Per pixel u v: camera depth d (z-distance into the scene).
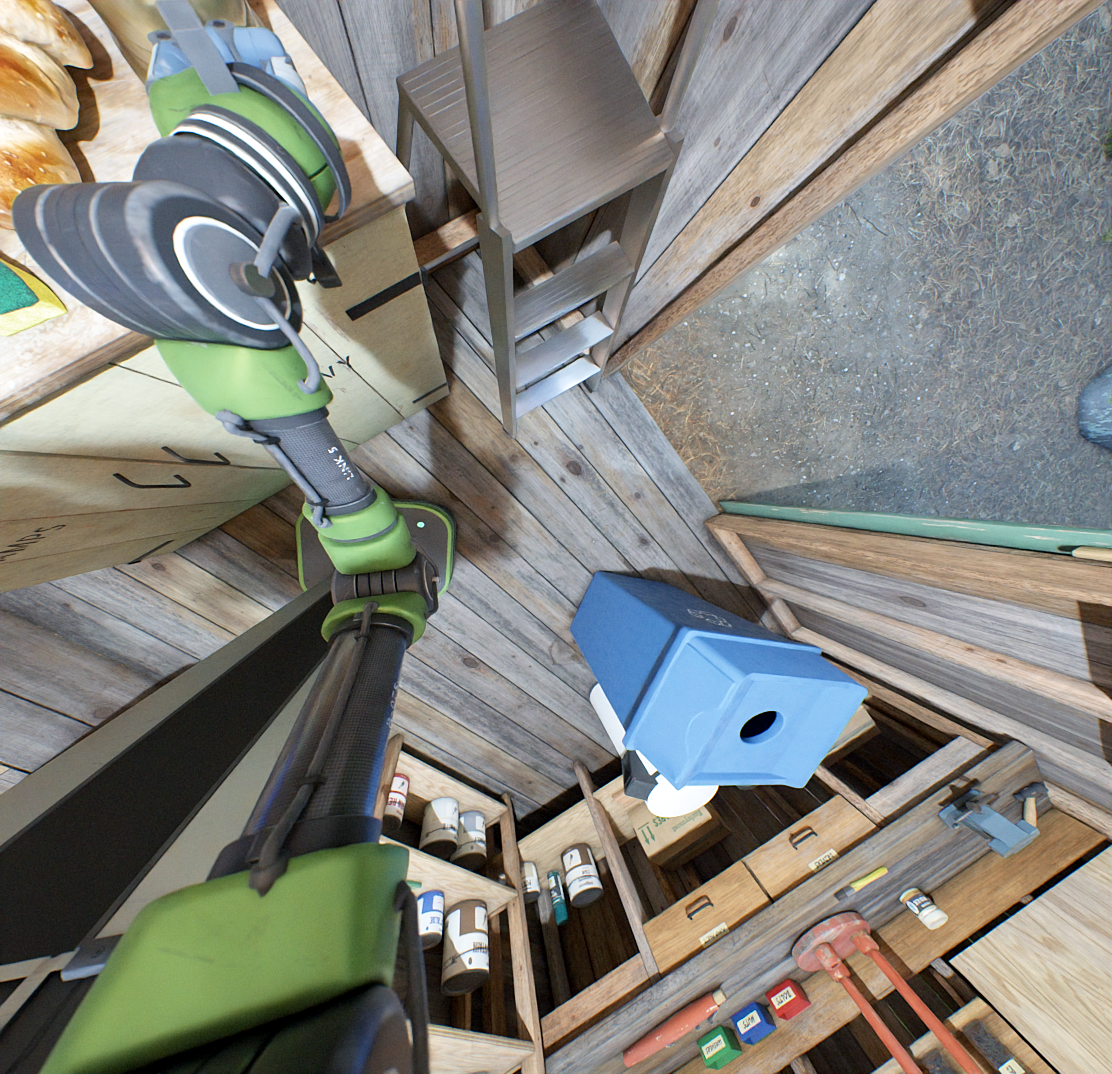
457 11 0.261
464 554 1.354
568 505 1.391
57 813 0.275
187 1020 0.102
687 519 1.537
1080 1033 0.875
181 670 1.243
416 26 0.564
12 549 0.553
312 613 0.693
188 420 0.490
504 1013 1.165
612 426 1.338
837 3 0.382
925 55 0.368
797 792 1.645
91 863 0.243
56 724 0.969
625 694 0.988
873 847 1.011
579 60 0.415
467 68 0.292
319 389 0.205
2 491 0.420
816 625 1.693
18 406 0.318
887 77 0.394
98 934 0.208
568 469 1.348
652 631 0.971
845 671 1.511
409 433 1.185
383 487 1.217
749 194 0.572
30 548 0.581
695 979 0.967
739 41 0.454
